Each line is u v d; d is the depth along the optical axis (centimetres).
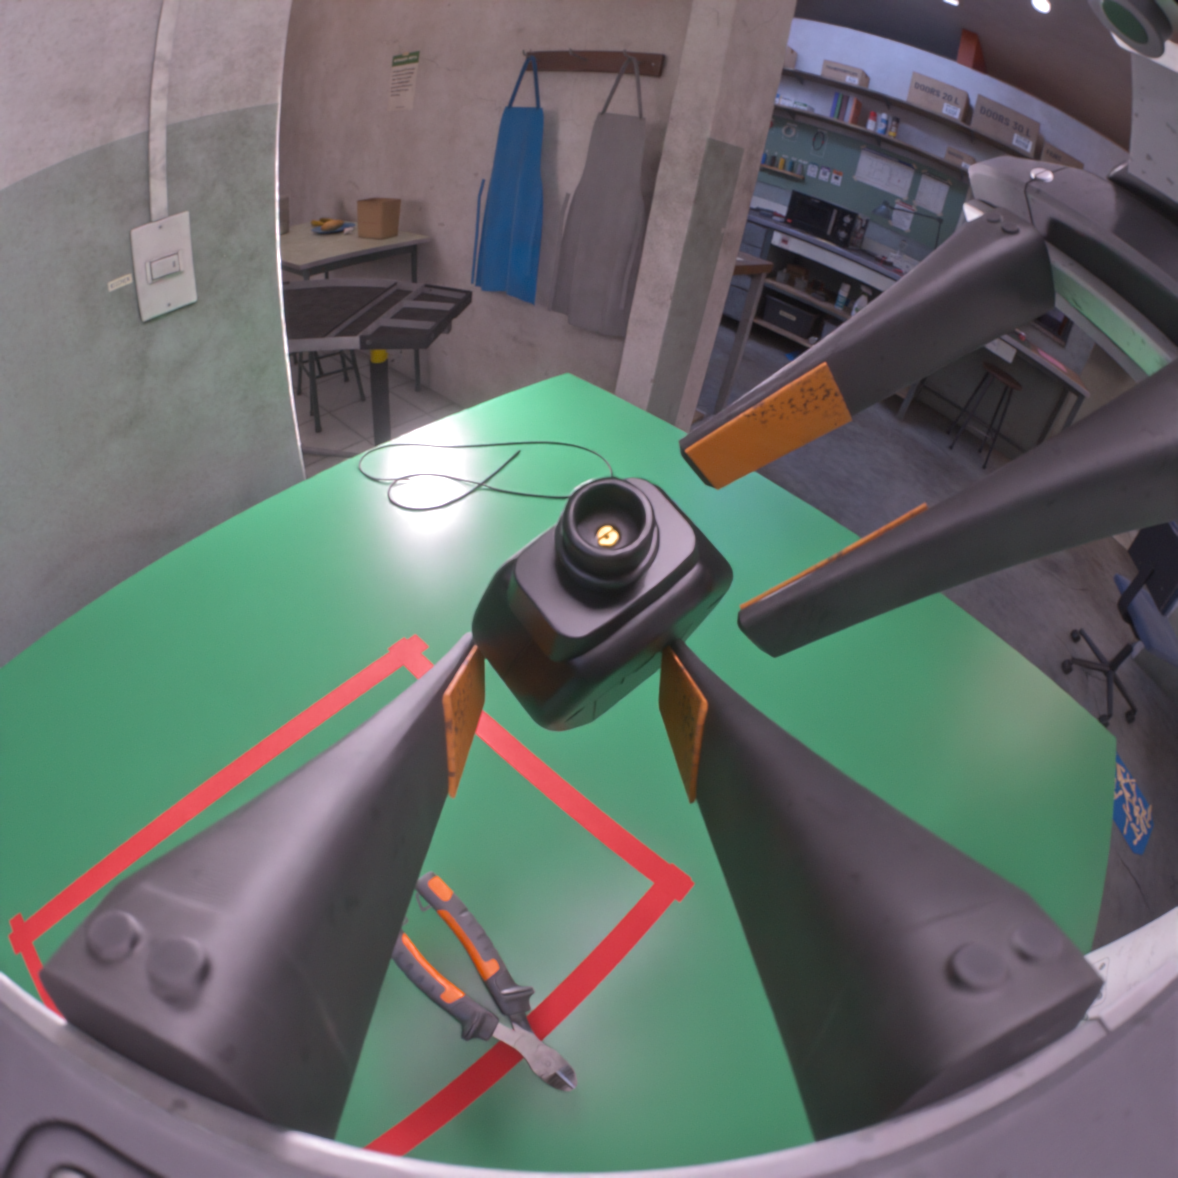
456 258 197.8
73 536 52.7
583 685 8.8
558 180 150.8
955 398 342.7
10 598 46.7
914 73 199.6
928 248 295.3
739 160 112.9
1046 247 7.3
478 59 134.8
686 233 118.6
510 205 162.0
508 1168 23.6
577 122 133.4
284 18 31.3
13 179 20.7
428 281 215.0
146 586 52.7
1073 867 42.2
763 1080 29.7
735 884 6.1
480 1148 24.5
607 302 158.3
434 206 189.1
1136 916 101.9
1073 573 241.1
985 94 187.3
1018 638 192.2
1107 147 143.4
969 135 218.6
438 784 7.7
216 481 68.9
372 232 189.1
